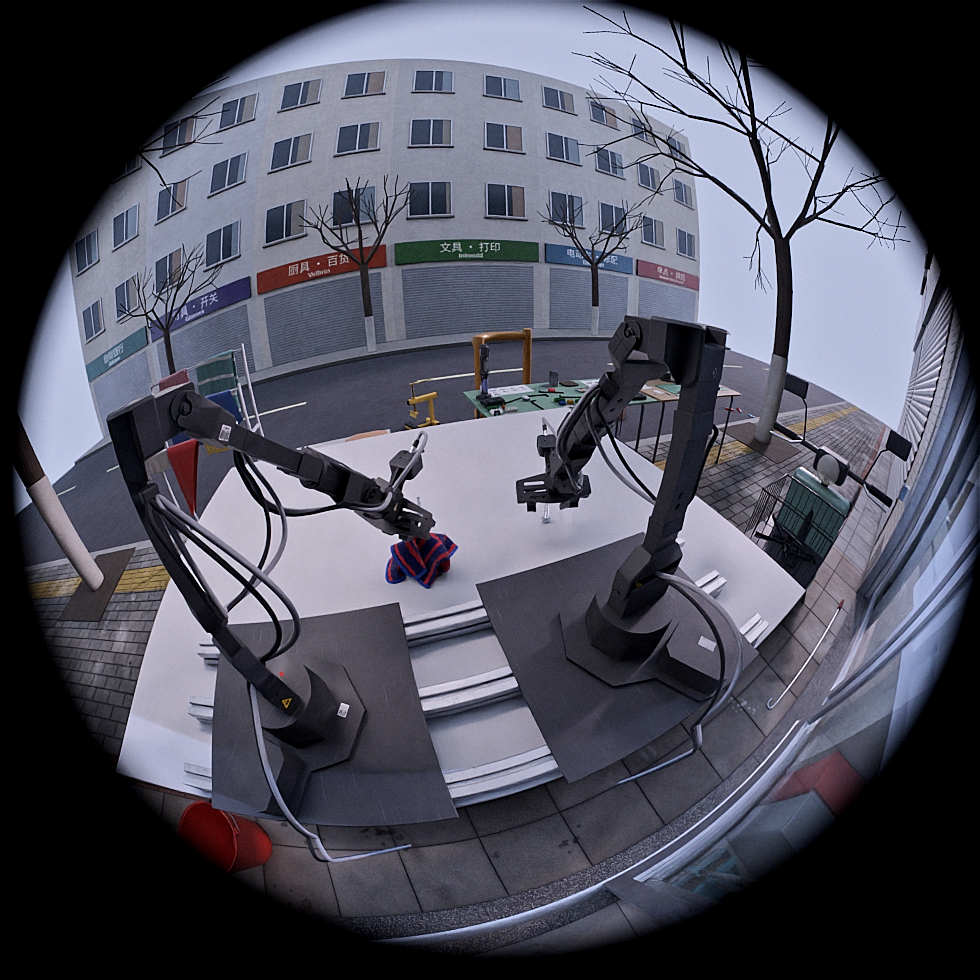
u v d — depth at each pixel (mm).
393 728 329
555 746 310
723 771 641
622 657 400
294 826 125
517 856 502
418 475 991
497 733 365
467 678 412
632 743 296
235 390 1417
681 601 498
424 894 323
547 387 2249
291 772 214
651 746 860
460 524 788
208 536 165
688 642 373
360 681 388
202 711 254
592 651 429
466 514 821
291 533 744
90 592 937
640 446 3112
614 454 1087
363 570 650
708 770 675
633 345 279
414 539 633
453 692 397
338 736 296
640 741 297
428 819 213
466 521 797
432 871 424
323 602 565
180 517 149
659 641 392
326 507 375
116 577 1220
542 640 462
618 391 361
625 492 887
